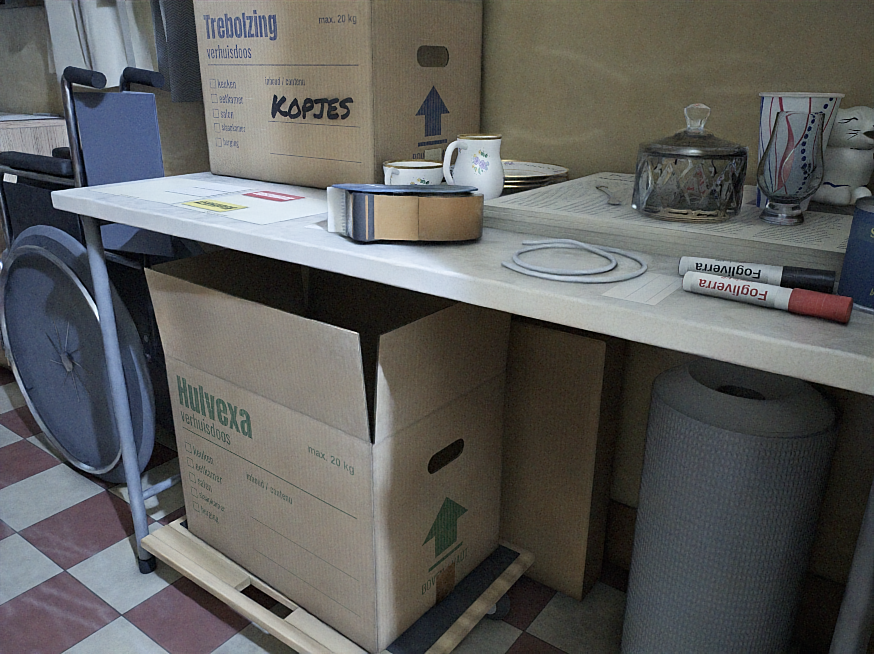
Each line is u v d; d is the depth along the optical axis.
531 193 0.945
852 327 0.539
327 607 1.064
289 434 1.005
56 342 1.594
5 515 1.537
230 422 1.097
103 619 1.248
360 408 0.882
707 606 0.974
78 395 1.601
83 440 1.653
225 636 1.213
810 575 1.164
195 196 1.071
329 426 0.941
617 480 1.346
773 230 0.733
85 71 1.323
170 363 1.166
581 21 1.146
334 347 0.870
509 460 1.305
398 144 1.095
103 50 1.751
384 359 0.862
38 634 1.214
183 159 1.884
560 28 1.170
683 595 0.990
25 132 2.022
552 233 0.822
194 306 1.048
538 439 1.251
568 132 1.212
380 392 0.877
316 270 1.371
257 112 1.176
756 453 0.888
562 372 1.182
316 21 1.049
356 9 1.001
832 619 1.162
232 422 1.094
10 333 1.732
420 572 1.056
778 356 0.517
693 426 0.921
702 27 1.042
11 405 2.037
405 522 0.996
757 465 0.886
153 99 1.336
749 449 0.882
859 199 0.589
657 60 1.092
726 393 1.020
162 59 1.666
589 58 1.155
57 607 1.275
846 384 0.495
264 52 1.129
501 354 1.101
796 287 0.625
